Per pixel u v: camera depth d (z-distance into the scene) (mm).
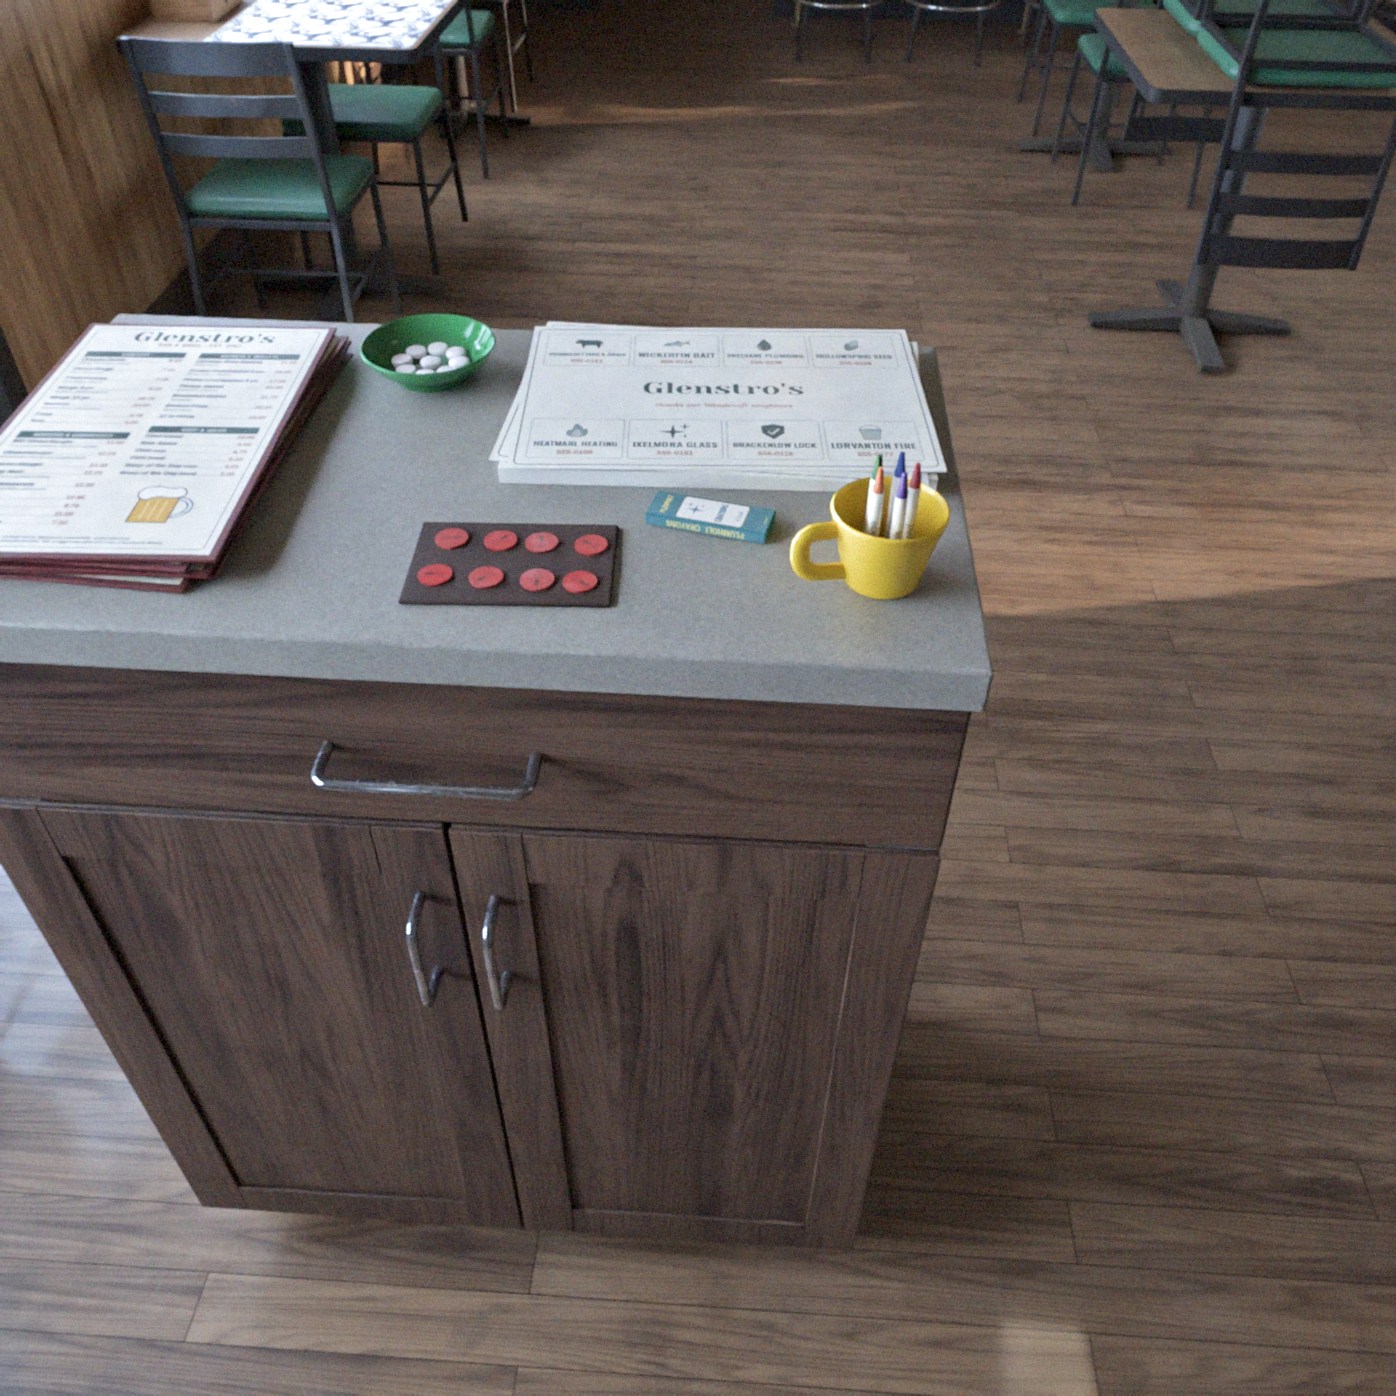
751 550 902
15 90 2665
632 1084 1225
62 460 938
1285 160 2804
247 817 977
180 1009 1182
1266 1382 1437
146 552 850
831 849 961
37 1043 1751
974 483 2905
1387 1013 1819
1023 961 1880
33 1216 1564
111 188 3073
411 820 977
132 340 1090
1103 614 2533
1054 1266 1535
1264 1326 1484
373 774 936
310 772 939
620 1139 1304
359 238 3964
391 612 841
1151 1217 1583
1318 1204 1599
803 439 988
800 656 812
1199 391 3263
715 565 888
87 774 957
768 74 5409
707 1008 1125
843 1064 1166
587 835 970
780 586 870
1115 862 2031
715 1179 1353
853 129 4857
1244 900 1975
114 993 1161
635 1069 1205
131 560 845
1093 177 4483
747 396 1041
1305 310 3651
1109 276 3818
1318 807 2131
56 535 864
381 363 1083
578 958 1084
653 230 4048
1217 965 1879
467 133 4757
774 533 919
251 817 978
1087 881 2000
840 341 1121
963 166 4552
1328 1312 1498
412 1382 1425
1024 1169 1629
